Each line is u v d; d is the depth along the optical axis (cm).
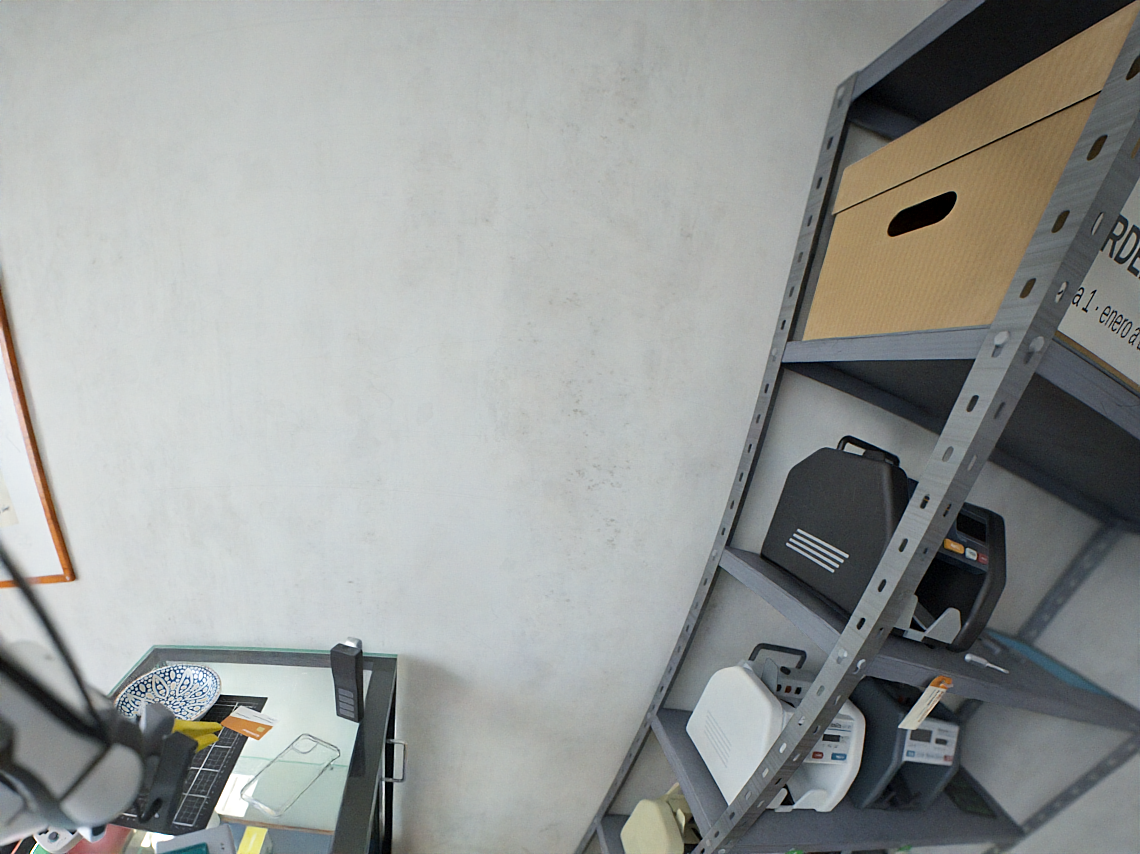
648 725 88.9
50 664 27.9
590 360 49.6
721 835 59.9
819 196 25.4
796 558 48.1
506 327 48.3
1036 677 38.3
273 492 68.4
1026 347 13.6
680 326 43.5
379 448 62.5
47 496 67.2
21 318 45.4
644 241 36.7
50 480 66.0
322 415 59.4
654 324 44.2
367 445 62.3
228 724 67.8
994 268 13.9
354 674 62.7
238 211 38.3
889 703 56.9
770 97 20.9
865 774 61.7
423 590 78.8
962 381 25.1
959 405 19.6
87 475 65.8
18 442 59.4
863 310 26.9
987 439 18.8
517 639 83.5
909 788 63.4
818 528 43.1
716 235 33.8
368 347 52.0
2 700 18.0
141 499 69.3
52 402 56.0
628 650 82.0
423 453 62.5
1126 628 36.5
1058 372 13.7
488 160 32.8
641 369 49.0
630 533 66.7
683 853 82.3
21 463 62.2
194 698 72.1
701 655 80.2
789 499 47.9
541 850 129.3
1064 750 48.9
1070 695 34.5
